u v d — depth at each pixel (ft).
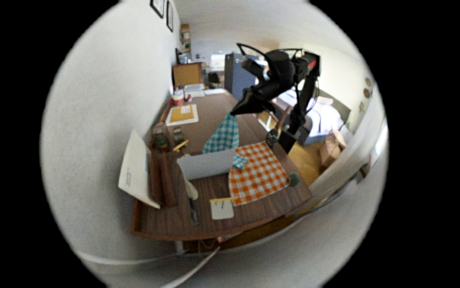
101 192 0.580
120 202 0.821
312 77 0.853
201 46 13.982
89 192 0.424
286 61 0.473
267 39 8.965
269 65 0.587
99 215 0.443
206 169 1.077
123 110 1.090
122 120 1.082
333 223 0.511
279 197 0.942
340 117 4.684
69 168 0.246
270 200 0.933
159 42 1.981
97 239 0.261
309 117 4.102
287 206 0.853
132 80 1.206
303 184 1.003
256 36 8.841
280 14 1.965
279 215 0.803
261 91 0.714
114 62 0.647
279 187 1.023
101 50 0.314
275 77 0.627
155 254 0.975
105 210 0.549
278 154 1.387
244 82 5.601
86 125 0.469
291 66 0.529
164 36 2.256
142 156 0.961
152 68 1.927
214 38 12.030
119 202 0.804
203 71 17.216
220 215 0.857
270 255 0.846
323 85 5.811
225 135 1.054
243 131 1.778
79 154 0.383
